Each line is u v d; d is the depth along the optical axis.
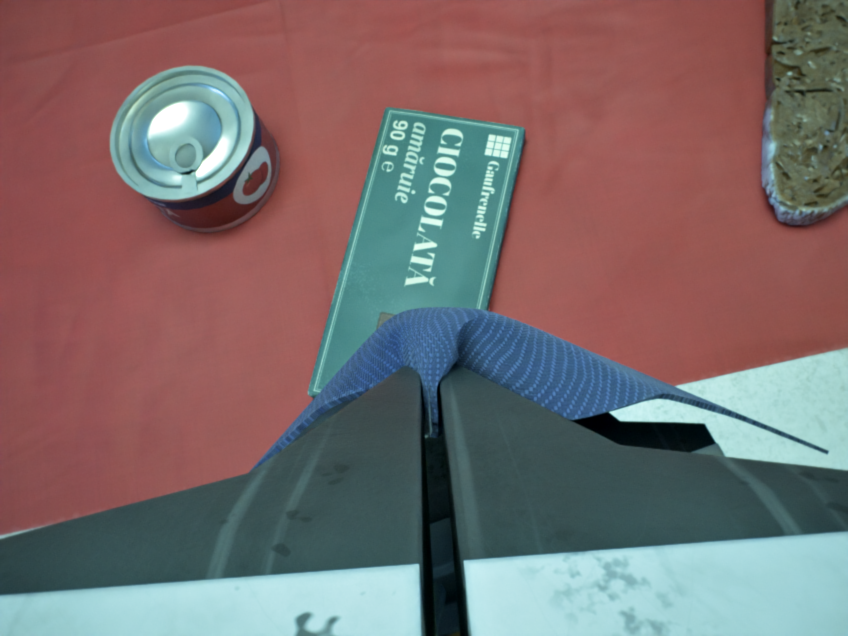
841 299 0.335
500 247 0.350
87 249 0.384
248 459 0.345
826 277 0.339
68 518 0.347
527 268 0.355
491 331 0.110
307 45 0.404
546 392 0.110
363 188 0.364
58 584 0.053
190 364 0.361
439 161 0.363
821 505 0.056
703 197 0.355
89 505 0.347
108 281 0.378
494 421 0.080
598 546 0.053
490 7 0.398
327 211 0.375
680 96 0.371
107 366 0.365
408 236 0.354
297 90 0.397
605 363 0.120
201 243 0.378
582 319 0.346
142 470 0.349
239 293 0.368
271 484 0.066
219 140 0.348
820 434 0.321
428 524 0.084
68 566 0.055
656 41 0.381
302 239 0.373
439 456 0.131
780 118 0.348
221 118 0.351
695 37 0.379
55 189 0.396
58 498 0.350
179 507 0.063
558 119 0.375
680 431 0.198
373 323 0.344
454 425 0.080
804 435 0.322
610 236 0.355
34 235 0.390
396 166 0.365
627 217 0.357
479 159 0.361
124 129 0.356
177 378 0.360
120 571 0.054
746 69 0.371
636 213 0.357
